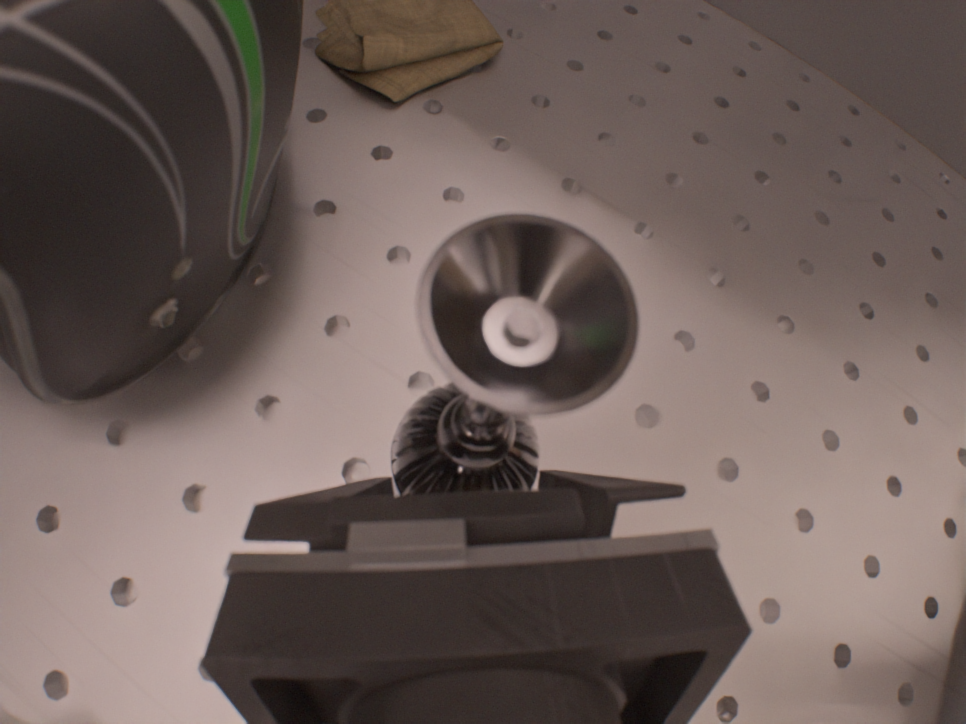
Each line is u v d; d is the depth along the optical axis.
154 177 0.133
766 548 0.239
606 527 0.119
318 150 0.287
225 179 0.167
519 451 0.178
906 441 0.273
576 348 0.090
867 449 0.267
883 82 0.368
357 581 0.094
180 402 0.226
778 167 0.337
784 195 0.328
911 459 0.269
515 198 0.293
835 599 0.234
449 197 0.299
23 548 0.192
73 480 0.206
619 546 0.102
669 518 0.238
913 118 0.374
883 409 0.278
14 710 0.168
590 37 0.359
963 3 0.288
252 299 0.249
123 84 0.108
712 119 0.344
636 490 0.115
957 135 0.360
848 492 0.256
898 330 0.302
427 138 0.300
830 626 0.229
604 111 0.330
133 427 0.219
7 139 0.092
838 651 0.233
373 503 0.105
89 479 0.207
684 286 0.287
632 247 0.292
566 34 0.356
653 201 0.307
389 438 0.234
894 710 0.216
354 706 0.092
